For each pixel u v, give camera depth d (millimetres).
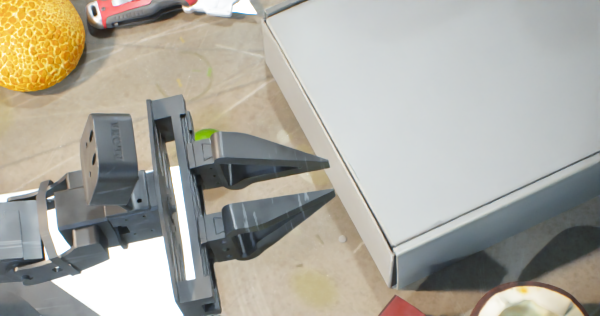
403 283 1241
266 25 1270
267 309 1251
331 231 1277
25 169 1314
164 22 1366
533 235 1266
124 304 1241
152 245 1261
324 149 1255
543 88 1226
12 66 1310
